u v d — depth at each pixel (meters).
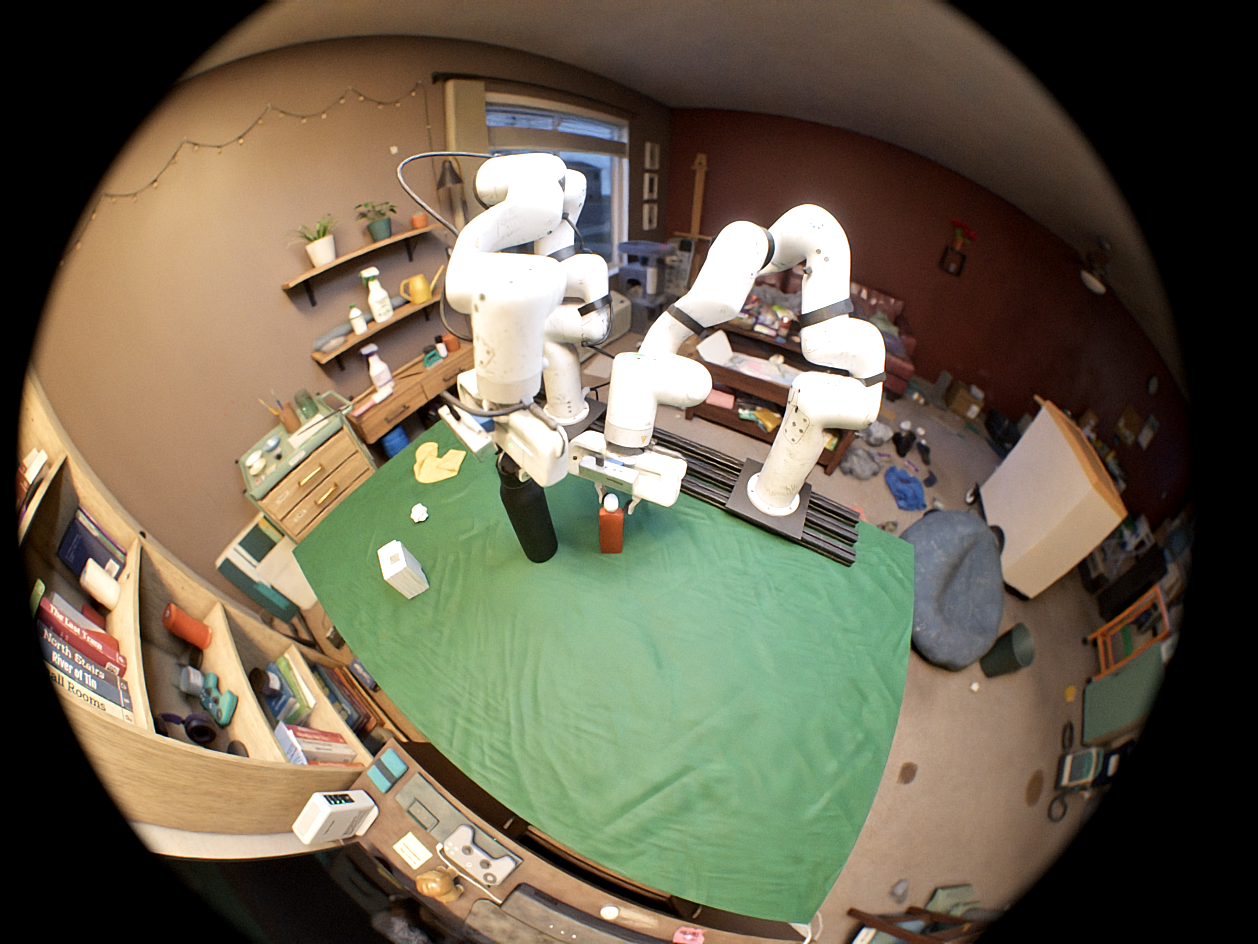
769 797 0.339
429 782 0.503
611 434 0.498
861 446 2.013
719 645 0.528
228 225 0.459
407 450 0.876
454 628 0.548
